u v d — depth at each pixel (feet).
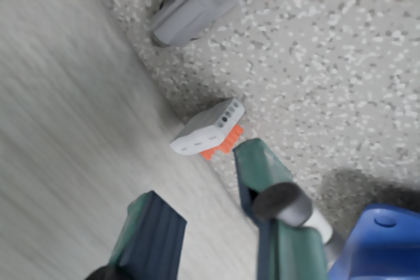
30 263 0.530
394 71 0.526
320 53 0.550
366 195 0.724
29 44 0.553
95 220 0.618
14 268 0.513
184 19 0.519
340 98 0.591
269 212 0.322
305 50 0.556
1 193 0.505
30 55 0.552
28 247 0.529
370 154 0.648
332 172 0.716
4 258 0.503
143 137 0.718
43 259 0.545
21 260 0.520
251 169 0.406
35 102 0.552
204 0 0.494
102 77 0.652
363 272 0.651
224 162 0.827
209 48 0.622
